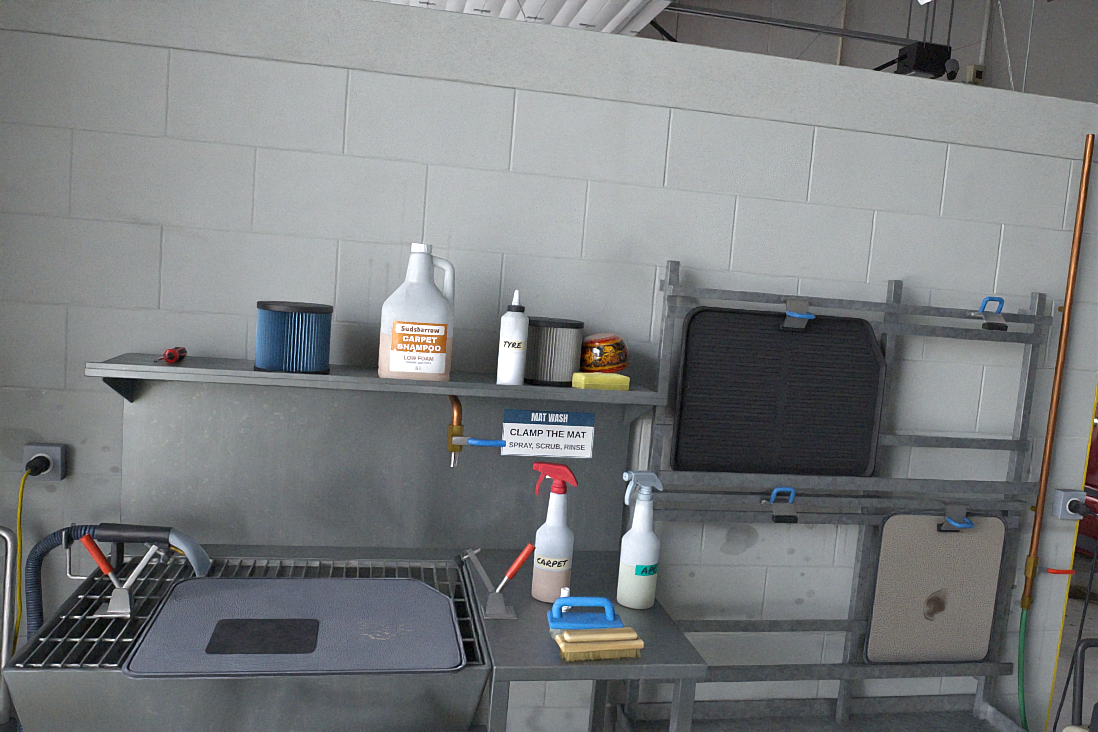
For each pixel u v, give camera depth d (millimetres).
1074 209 2434
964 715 2496
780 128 2239
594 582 2014
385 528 2138
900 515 2323
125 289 1982
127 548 1982
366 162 2052
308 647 1541
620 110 2153
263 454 2061
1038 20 10866
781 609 2399
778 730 2334
